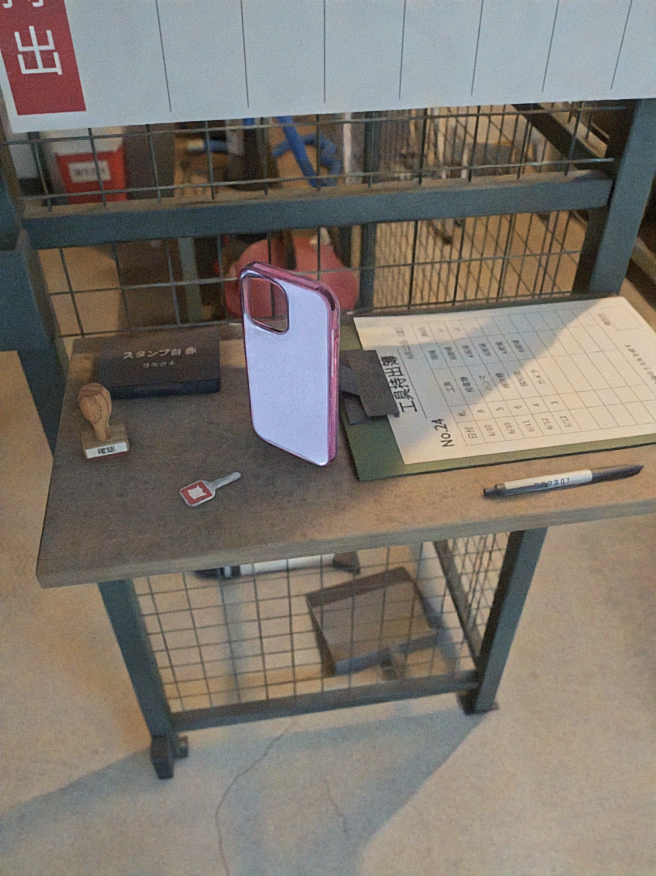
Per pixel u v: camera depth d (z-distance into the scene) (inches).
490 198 28.44
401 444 24.43
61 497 22.91
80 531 21.89
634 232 30.13
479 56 23.99
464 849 49.80
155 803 52.10
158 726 50.90
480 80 24.51
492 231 116.23
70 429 25.26
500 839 50.25
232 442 24.76
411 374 27.23
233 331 29.60
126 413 25.88
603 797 52.27
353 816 51.45
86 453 23.81
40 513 72.52
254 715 52.44
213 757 54.58
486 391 26.49
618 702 57.67
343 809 51.80
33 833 50.54
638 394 26.36
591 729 56.05
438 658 60.66
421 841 50.20
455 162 127.62
